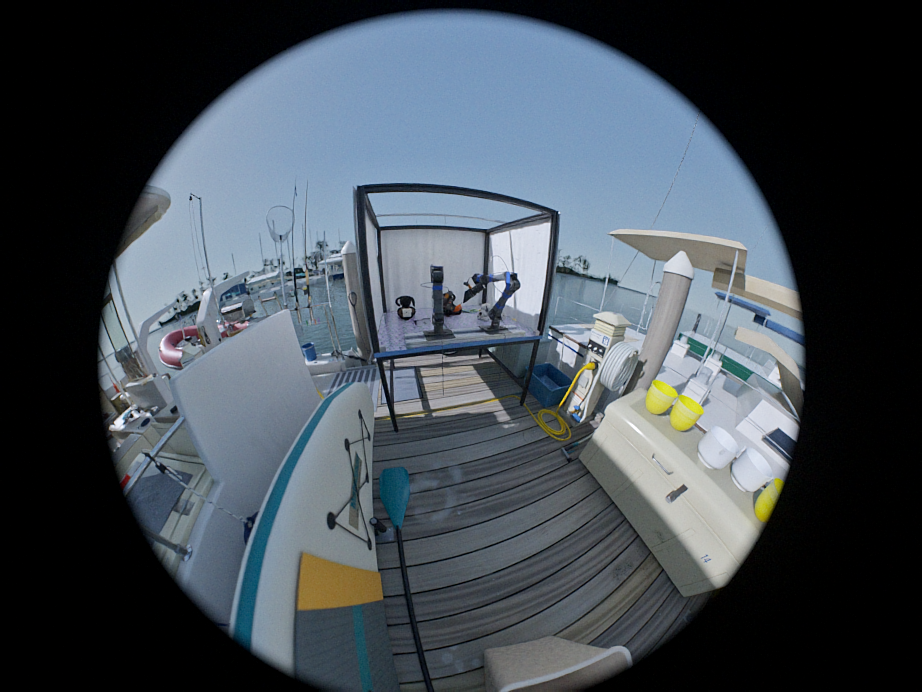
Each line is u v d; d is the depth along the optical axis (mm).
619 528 650
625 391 1237
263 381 742
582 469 1085
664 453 536
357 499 617
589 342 1257
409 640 298
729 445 306
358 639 161
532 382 1864
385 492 991
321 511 357
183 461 307
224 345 487
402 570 592
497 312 1254
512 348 2096
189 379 300
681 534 318
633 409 799
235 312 1418
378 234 1591
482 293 2247
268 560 149
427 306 2155
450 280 2078
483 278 1270
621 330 1068
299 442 454
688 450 475
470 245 1939
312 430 517
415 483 1080
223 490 330
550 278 1176
